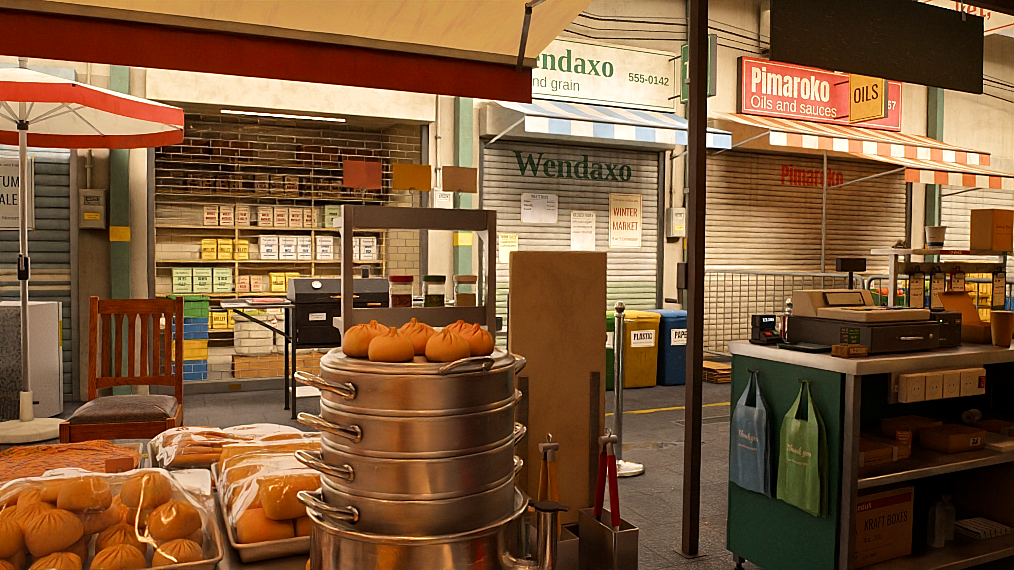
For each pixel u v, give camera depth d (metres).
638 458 4.555
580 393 1.466
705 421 5.592
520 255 1.403
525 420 1.415
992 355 2.647
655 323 6.996
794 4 2.939
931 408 3.389
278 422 5.441
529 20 3.535
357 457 0.931
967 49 3.371
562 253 1.438
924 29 3.249
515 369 1.095
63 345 6.061
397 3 3.468
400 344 0.950
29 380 4.911
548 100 7.668
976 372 2.568
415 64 3.935
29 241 5.948
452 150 7.302
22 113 4.821
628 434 5.172
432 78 3.975
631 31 8.080
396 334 0.964
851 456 2.414
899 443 2.723
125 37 3.377
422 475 0.918
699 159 3.003
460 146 7.164
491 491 0.965
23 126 4.818
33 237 5.946
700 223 3.016
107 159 6.094
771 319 2.846
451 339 0.959
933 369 2.520
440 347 0.950
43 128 5.658
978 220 3.383
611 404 6.222
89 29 3.317
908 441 2.756
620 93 7.942
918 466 2.594
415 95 6.935
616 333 4.272
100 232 6.094
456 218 1.988
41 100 4.036
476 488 0.948
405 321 1.942
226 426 5.292
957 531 2.969
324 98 6.601
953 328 2.739
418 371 0.914
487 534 0.936
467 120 7.183
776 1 2.901
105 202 6.045
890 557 2.692
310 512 0.984
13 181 5.872
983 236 3.364
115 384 3.757
